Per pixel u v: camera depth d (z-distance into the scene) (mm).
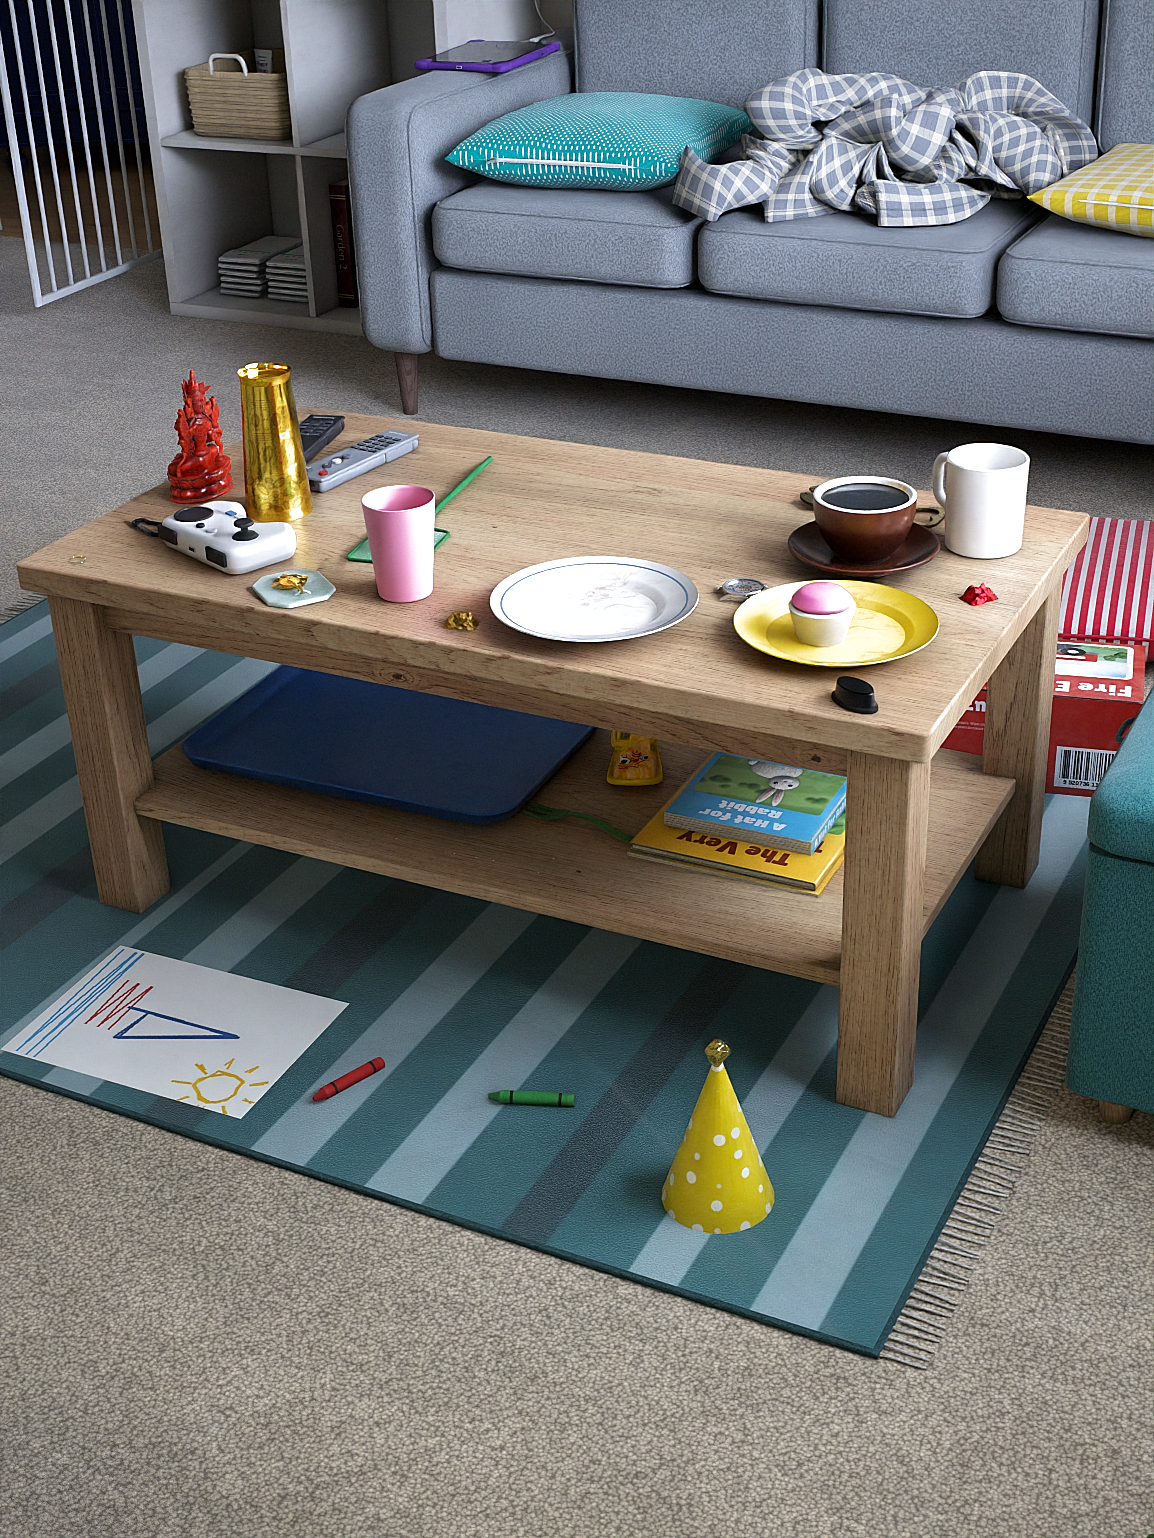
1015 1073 1990
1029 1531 1505
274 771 2294
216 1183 1895
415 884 2343
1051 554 2038
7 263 5023
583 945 2218
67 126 4446
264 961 2213
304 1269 1788
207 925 2281
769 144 3330
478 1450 1597
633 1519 1531
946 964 2160
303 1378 1672
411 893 2326
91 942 2258
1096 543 2930
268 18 4528
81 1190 1893
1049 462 3507
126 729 2217
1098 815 1750
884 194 3227
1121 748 1818
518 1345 1697
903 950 1844
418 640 1914
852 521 1965
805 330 3355
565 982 2157
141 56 4268
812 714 1750
